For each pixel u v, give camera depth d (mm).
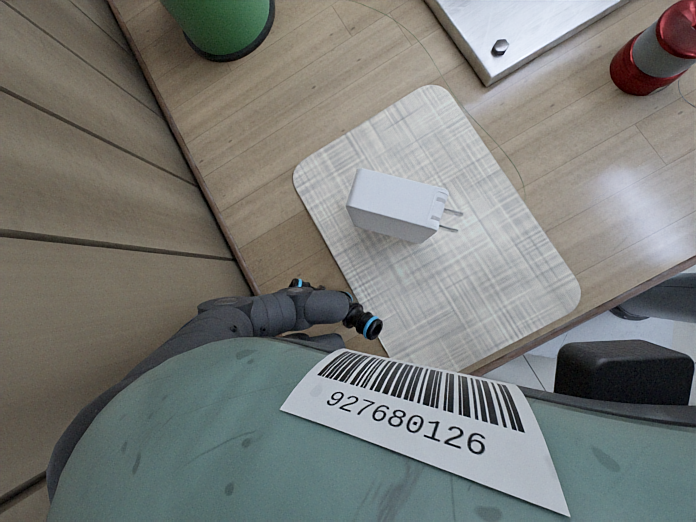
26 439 74
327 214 228
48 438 78
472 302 208
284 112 243
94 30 232
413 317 213
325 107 238
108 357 104
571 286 200
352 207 158
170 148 247
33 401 79
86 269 115
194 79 258
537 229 206
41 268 99
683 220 196
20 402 77
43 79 149
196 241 205
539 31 207
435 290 212
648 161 201
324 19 245
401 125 226
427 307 212
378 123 229
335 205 228
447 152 219
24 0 169
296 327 122
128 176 172
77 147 146
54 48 171
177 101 259
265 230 237
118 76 229
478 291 208
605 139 206
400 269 217
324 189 230
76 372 92
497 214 211
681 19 172
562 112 212
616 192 203
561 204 207
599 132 207
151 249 158
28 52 149
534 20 208
